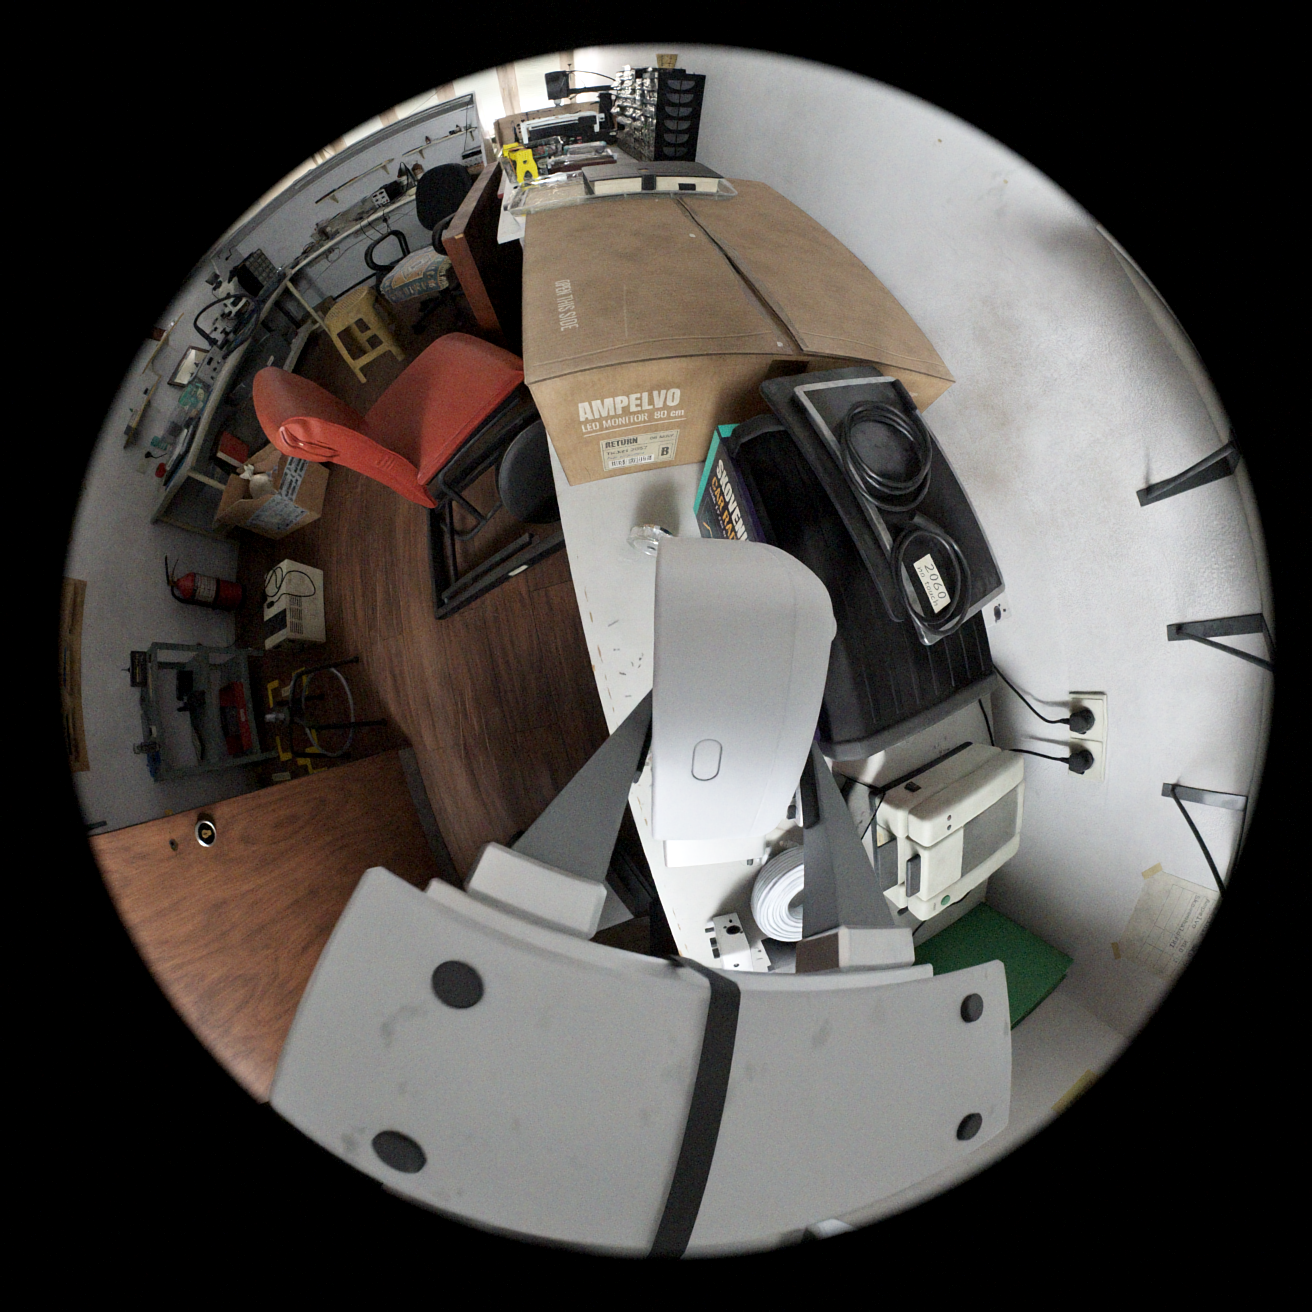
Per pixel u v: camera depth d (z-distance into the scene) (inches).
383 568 46.71
